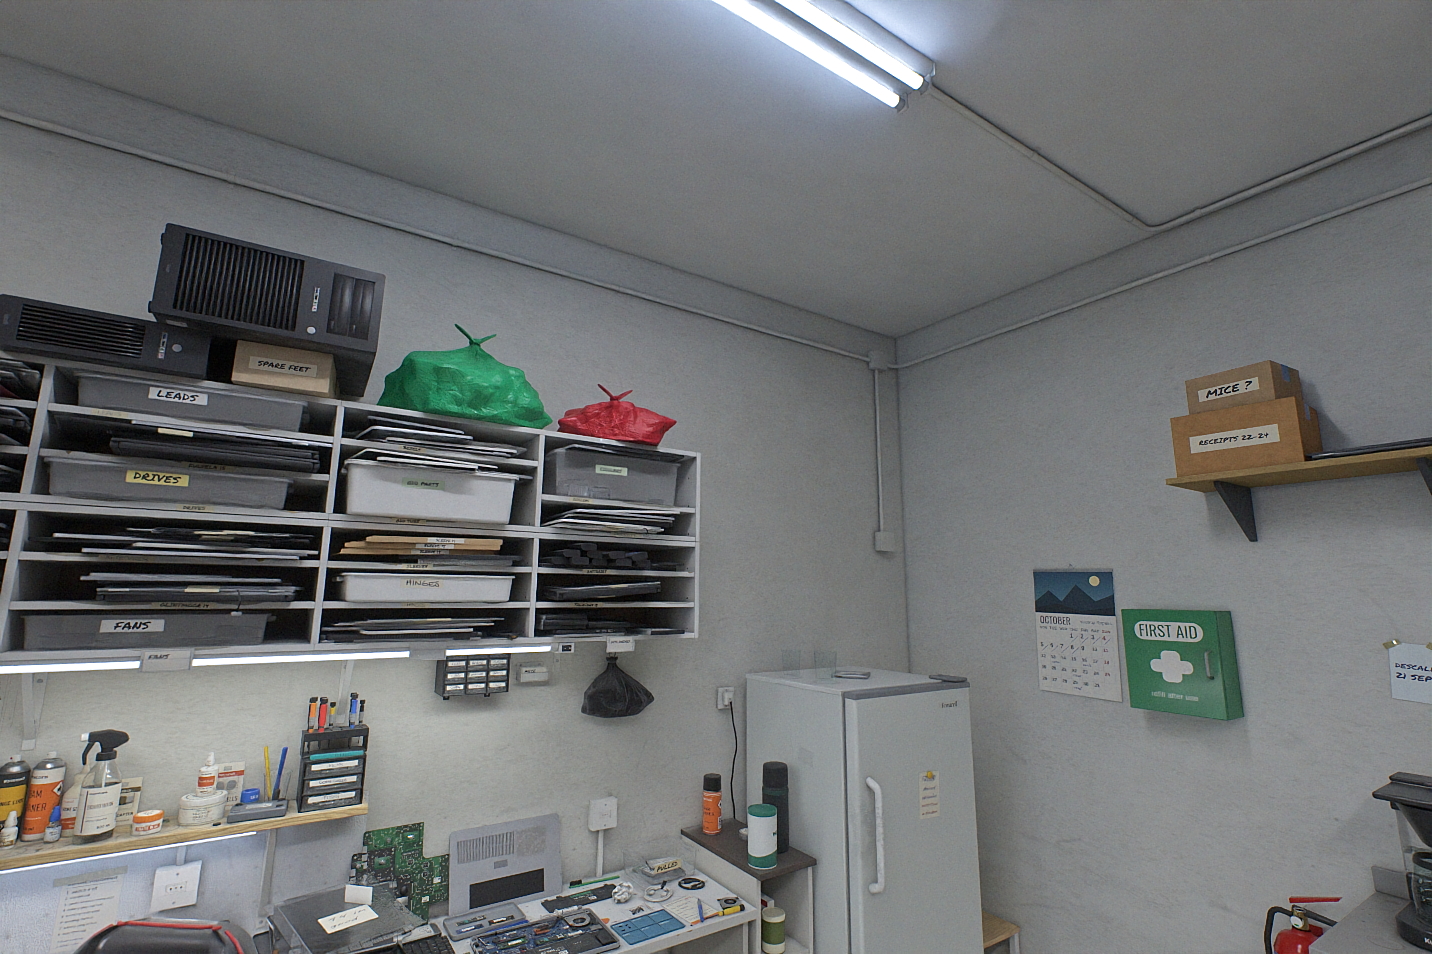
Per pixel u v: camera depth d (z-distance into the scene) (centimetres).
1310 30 151.9
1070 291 262.5
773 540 274.3
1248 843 198.3
